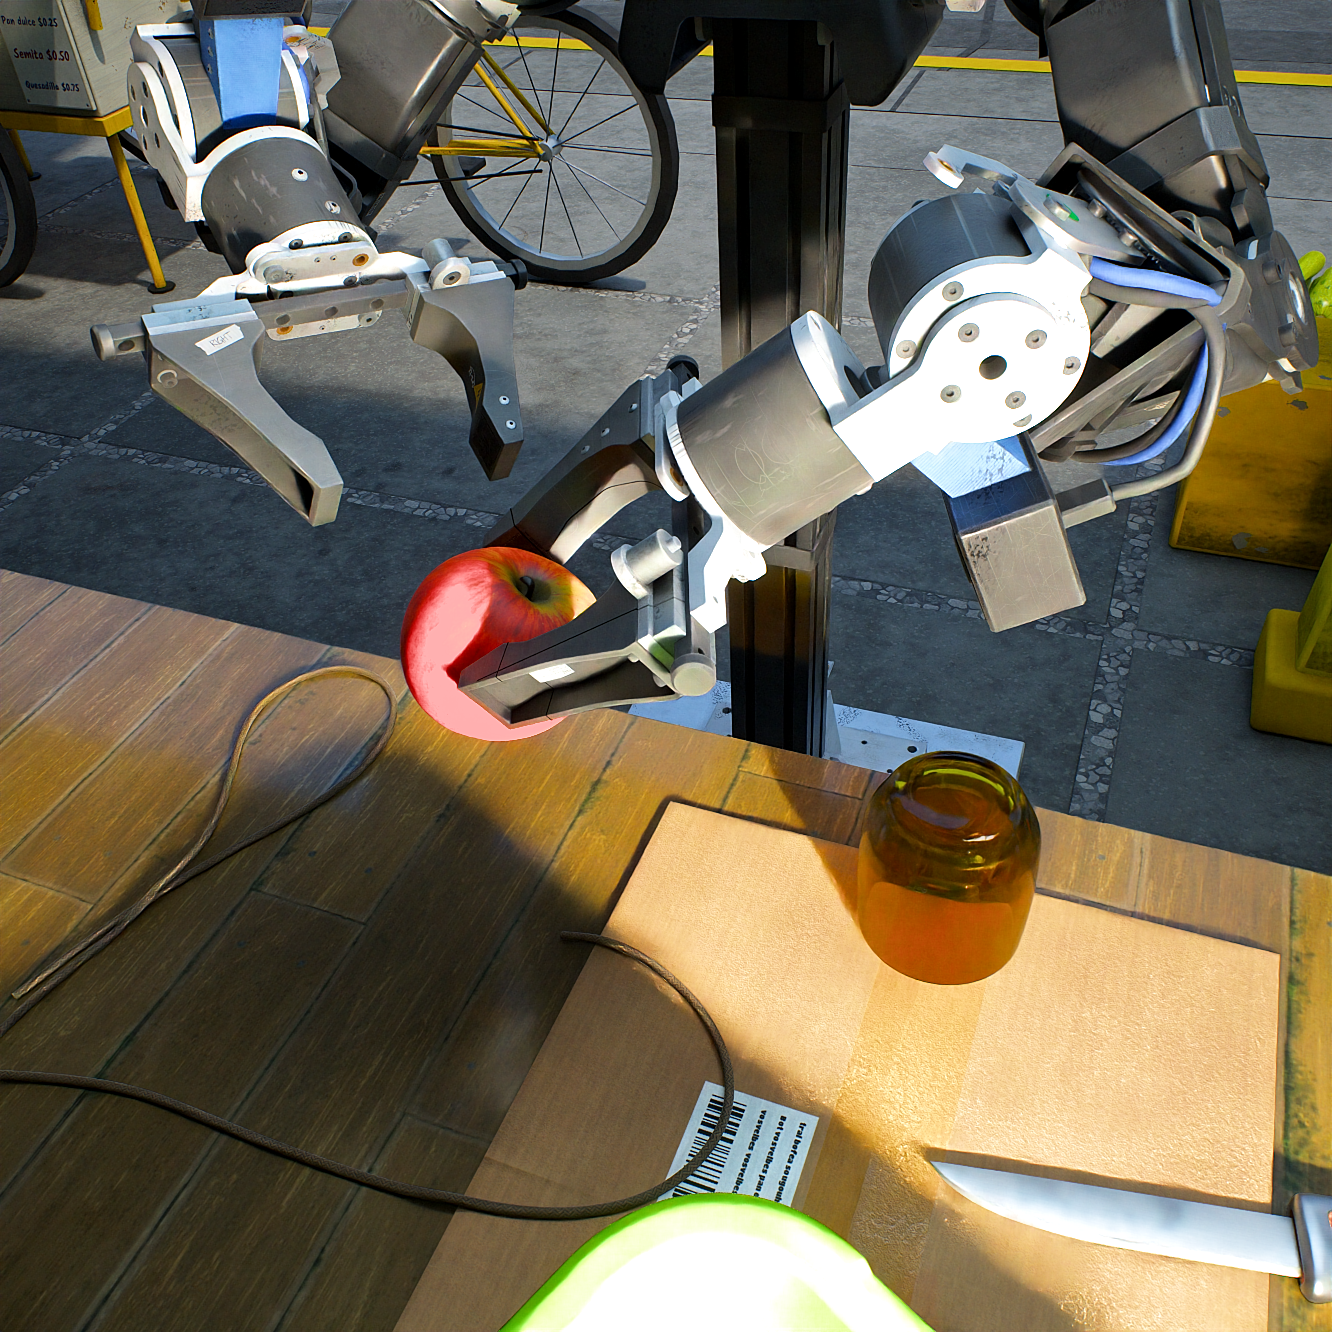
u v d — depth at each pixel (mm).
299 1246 494
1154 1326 451
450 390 2725
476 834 656
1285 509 2022
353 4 666
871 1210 489
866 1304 321
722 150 688
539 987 581
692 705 1205
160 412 2721
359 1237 496
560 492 471
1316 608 1712
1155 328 404
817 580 876
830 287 746
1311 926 583
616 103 4215
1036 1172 496
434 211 3546
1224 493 2043
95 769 709
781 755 688
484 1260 482
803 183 683
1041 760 1780
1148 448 449
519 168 3779
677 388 468
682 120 4040
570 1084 537
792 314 744
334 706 739
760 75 655
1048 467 2359
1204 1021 544
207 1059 561
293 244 485
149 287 3226
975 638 1992
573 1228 490
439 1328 464
